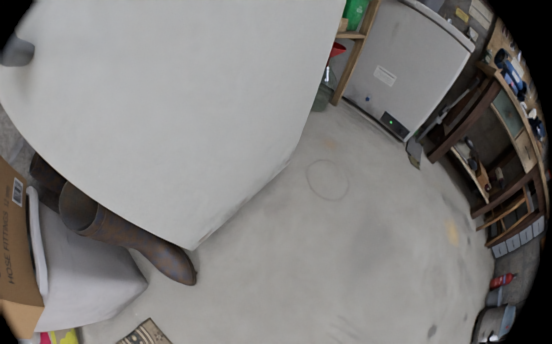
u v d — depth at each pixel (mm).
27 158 210
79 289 164
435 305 431
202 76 154
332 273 536
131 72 96
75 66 53
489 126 494
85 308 188
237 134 282
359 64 794
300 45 223
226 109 220
